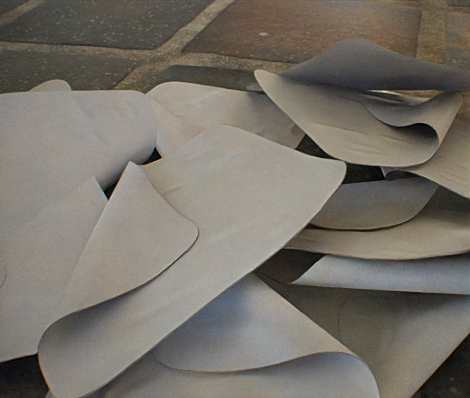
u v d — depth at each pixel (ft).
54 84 1.625
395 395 0.833
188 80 1.797
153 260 1.013
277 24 2.230
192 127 1.536
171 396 0.843
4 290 0.967
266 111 1.640
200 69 1.866
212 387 0.853
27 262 1.027
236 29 2.174
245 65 1.920
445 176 1.156
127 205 1.099
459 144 1.379
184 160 1.280
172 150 1.342
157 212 1.114
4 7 2.420
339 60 1.319
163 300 0.929
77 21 2.243
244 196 1.089
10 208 1.109
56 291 0.988
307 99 1.397
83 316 0.954
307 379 0.852
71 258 1.055
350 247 0.990
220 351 0.900
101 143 1.323
